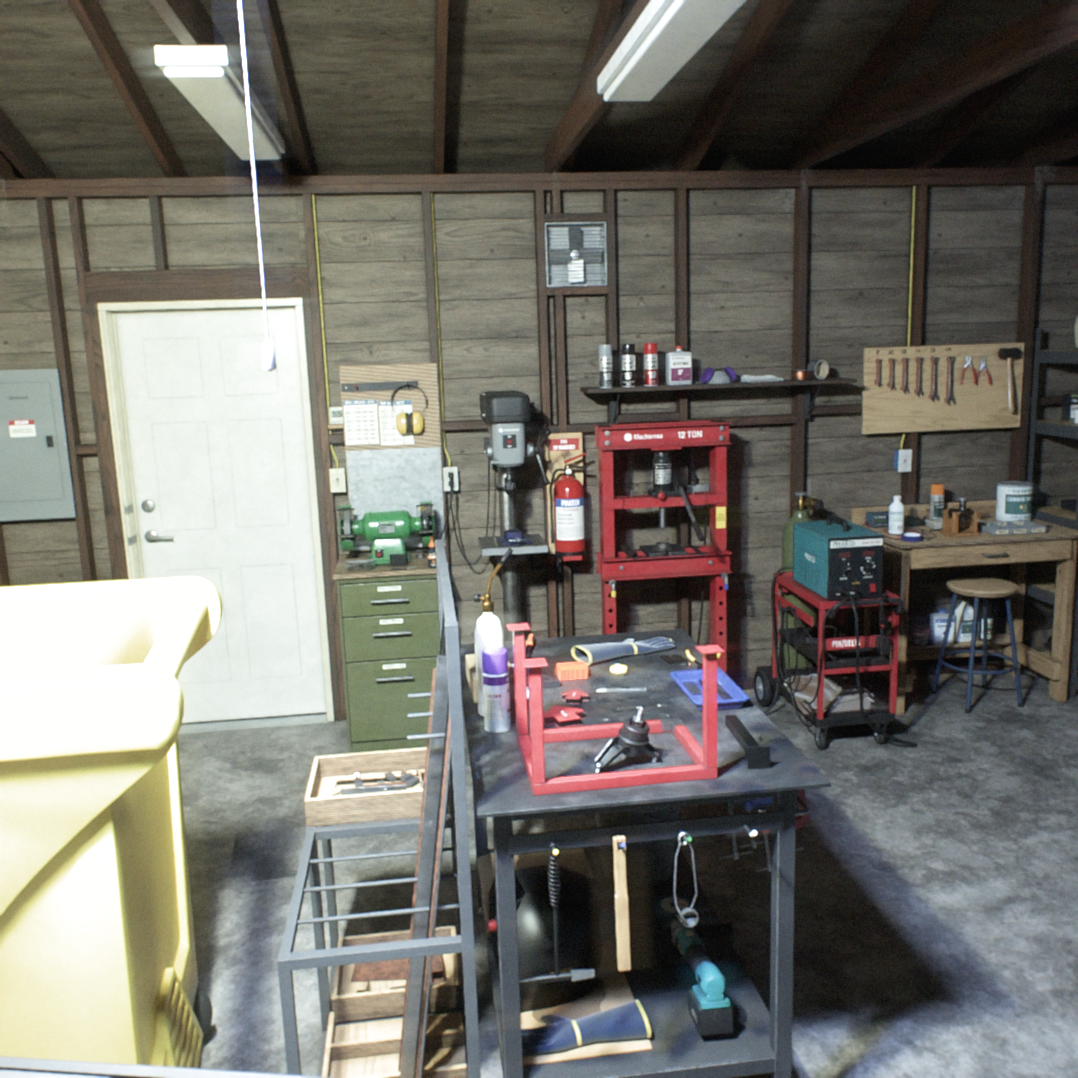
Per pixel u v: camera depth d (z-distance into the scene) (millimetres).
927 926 3145
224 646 5021
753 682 5315
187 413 4796
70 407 4624
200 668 5026
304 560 4997
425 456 4859
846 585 4380
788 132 4851
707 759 2151
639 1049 2325
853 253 5051
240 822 3996
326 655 4990
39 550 4806
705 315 5012
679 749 2322
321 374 4738
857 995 2828
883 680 5385
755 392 5117
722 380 4814
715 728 2140
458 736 1997
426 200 4656
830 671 4388
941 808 3921
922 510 5228
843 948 3047
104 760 1740
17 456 4626
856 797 4037
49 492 4674
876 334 5143
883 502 5317
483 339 4893
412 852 2478
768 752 2199
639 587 5229
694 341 5029
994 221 5114
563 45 4006
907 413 5130
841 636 4844
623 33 2980
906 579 4757
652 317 4979
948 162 5298
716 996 2333
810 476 5238
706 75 4297
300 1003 2873
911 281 5066
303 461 4908
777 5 3613
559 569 5155
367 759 2880
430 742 2189
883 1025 2702
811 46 4132
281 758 4614
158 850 2305
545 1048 2311
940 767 4290
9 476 4638
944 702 5040
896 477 5301
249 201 4641
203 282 4596
